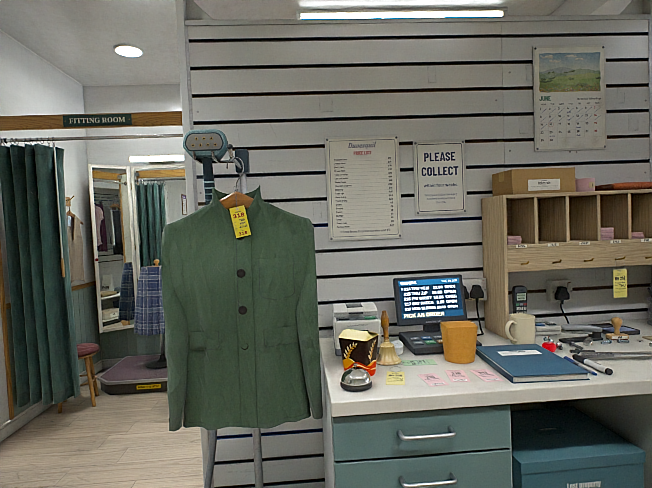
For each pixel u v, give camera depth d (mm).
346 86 1579
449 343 1251
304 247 1266
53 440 2753
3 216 2900
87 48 3301
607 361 1211
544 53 1617
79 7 2711
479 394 1036
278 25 1553
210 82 1546
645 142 1663
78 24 2924
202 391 1266
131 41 3216
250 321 1242
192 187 1557
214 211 1249
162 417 3027
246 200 1257
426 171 1606
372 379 1151
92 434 2813
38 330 2862
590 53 1628
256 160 1569
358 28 1573
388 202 1602
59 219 2903
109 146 4129
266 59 1556
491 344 1427
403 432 1044
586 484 1137
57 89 3647
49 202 2894
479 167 1639
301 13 2868
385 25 1579
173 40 3230
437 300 1488
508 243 1490
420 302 1482
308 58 1565
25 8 2695
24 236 2862
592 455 1139
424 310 1477
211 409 1250
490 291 1583
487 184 1629
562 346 1370
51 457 2539
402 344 1382
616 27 1636
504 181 1519
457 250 1632
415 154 1601
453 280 1508
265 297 1231
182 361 1236
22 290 2941
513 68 1617
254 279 1237
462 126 1613
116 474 2326
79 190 3939
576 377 1083
